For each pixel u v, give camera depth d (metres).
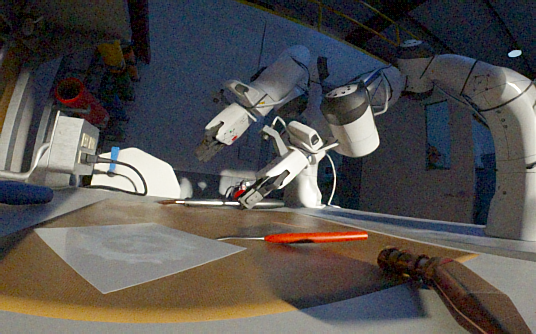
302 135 0.489
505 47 4.329
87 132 0.407
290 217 0.442
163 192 0.664
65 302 0.065
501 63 4.977
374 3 4.068
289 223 0.363
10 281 0.063
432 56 0.565
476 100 0.380
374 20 4.331
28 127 0.560
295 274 0.139
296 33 2.045
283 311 0.091
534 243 0.261
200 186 1.604
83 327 0.055
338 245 0.230
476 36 4.294
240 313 0.086
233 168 1.713
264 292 0.109
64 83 0.557
